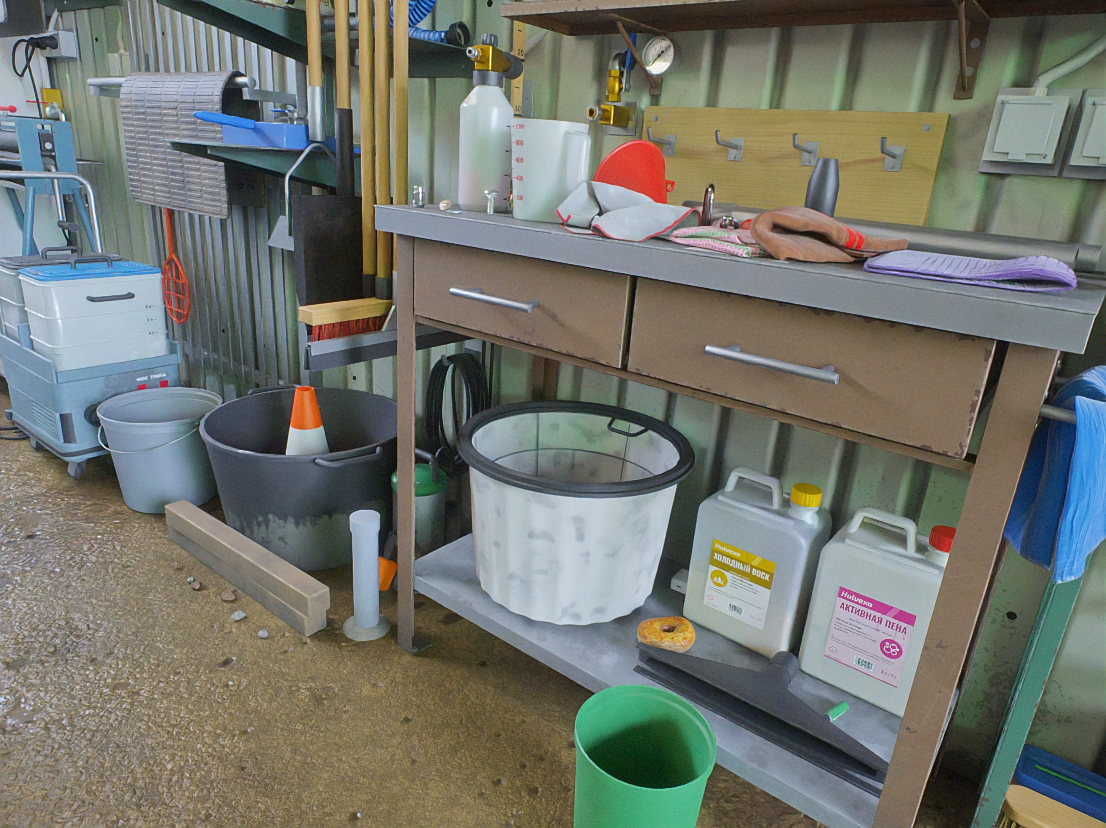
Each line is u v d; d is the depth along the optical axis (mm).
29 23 2258
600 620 1251
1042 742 1151
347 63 1433
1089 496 689
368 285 1525
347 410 1982
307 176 1669
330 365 1379
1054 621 887
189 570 1655
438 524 1616
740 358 813
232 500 1634
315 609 1443
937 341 727
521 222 1055
